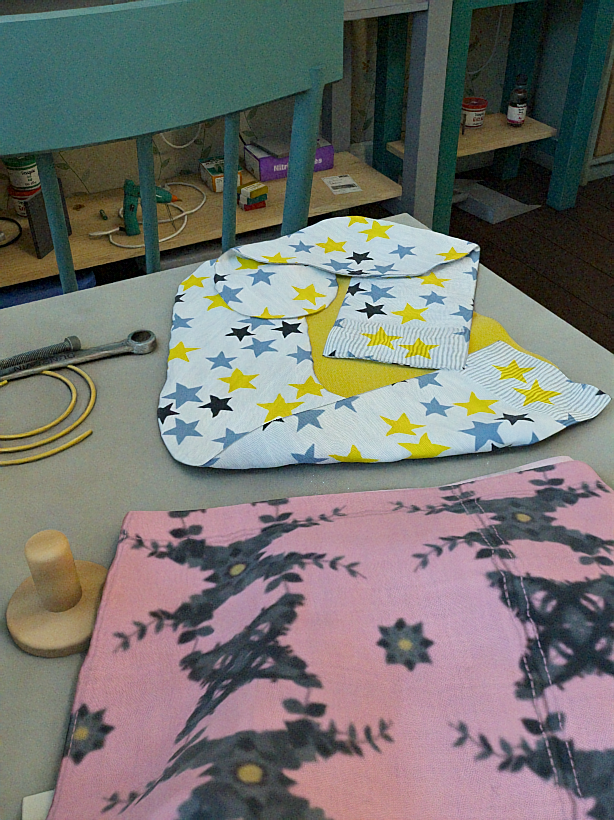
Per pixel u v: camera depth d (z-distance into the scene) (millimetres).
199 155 2216
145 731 269
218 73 555
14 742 278
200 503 368
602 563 307
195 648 299
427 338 468
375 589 300
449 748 252
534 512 335
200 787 211
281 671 259
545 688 266
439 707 263
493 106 2589
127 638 301
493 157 2682
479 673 272
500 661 275
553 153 2391
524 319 491
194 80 545
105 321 494
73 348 461
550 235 2278
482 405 417
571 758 249
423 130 1838
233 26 546
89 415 420
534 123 2425
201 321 487
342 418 393
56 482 380
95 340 477
